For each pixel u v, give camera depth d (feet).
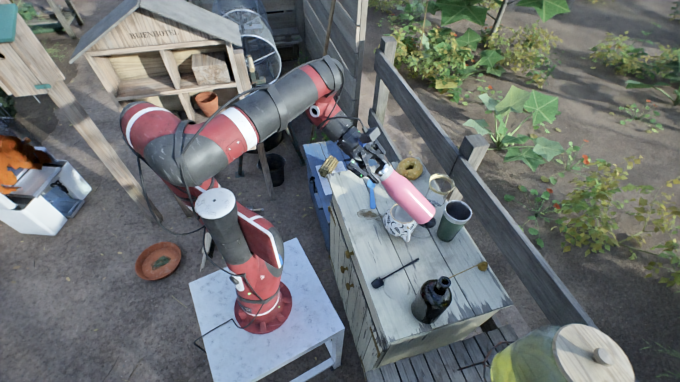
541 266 2.944
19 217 6.357
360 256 3.533
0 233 6.896
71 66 11.435
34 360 5.337
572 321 2.732
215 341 3.425
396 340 2.976
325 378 5.283
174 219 7.267
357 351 5.245
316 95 2.282
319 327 3.551
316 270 6.550
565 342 1.920
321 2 7.561
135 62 4.620
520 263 3.207
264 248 2.347
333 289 6.297
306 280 3.908
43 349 5.449
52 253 6.628
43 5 14.887
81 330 5.664
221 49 4.818
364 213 3.919
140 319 5.815
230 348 3.385
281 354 3.361
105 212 7.337
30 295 6.041
